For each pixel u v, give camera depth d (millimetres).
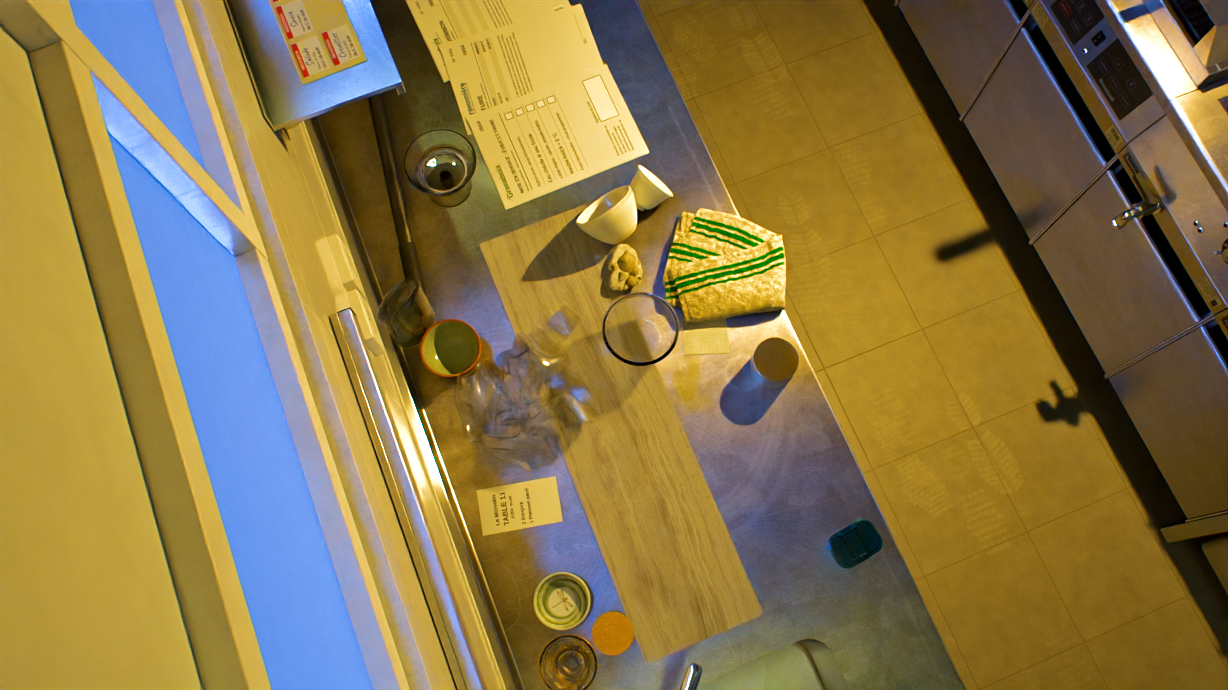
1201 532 2453
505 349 1840
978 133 2752
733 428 1798
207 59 1259
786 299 2819
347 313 1312
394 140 1960
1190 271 2120
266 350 1110
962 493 2665
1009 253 2857
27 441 526
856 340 2785
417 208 1919
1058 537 2633
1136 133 2134
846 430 2713
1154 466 2685
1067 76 2333
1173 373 2328
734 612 1708
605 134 1961
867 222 2884
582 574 1727
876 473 2681
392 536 1162
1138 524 2642
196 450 693
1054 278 2660
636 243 1899
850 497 1764
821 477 1774
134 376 678
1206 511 2406
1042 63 2358
